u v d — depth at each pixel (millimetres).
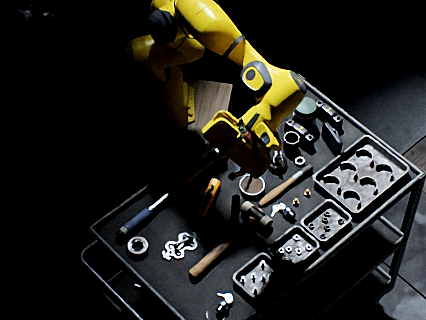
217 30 2855
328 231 3139
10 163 4303
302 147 3335
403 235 3495
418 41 4755
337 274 3463
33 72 3534
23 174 4270
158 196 3211
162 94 3452
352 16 4844
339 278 3453
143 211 3139
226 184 3243
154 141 3561
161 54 3307
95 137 4392
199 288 3019
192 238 3101
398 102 4535
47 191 4147
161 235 3126
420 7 4887
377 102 4533
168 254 3078
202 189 3230
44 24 3543
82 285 3963
